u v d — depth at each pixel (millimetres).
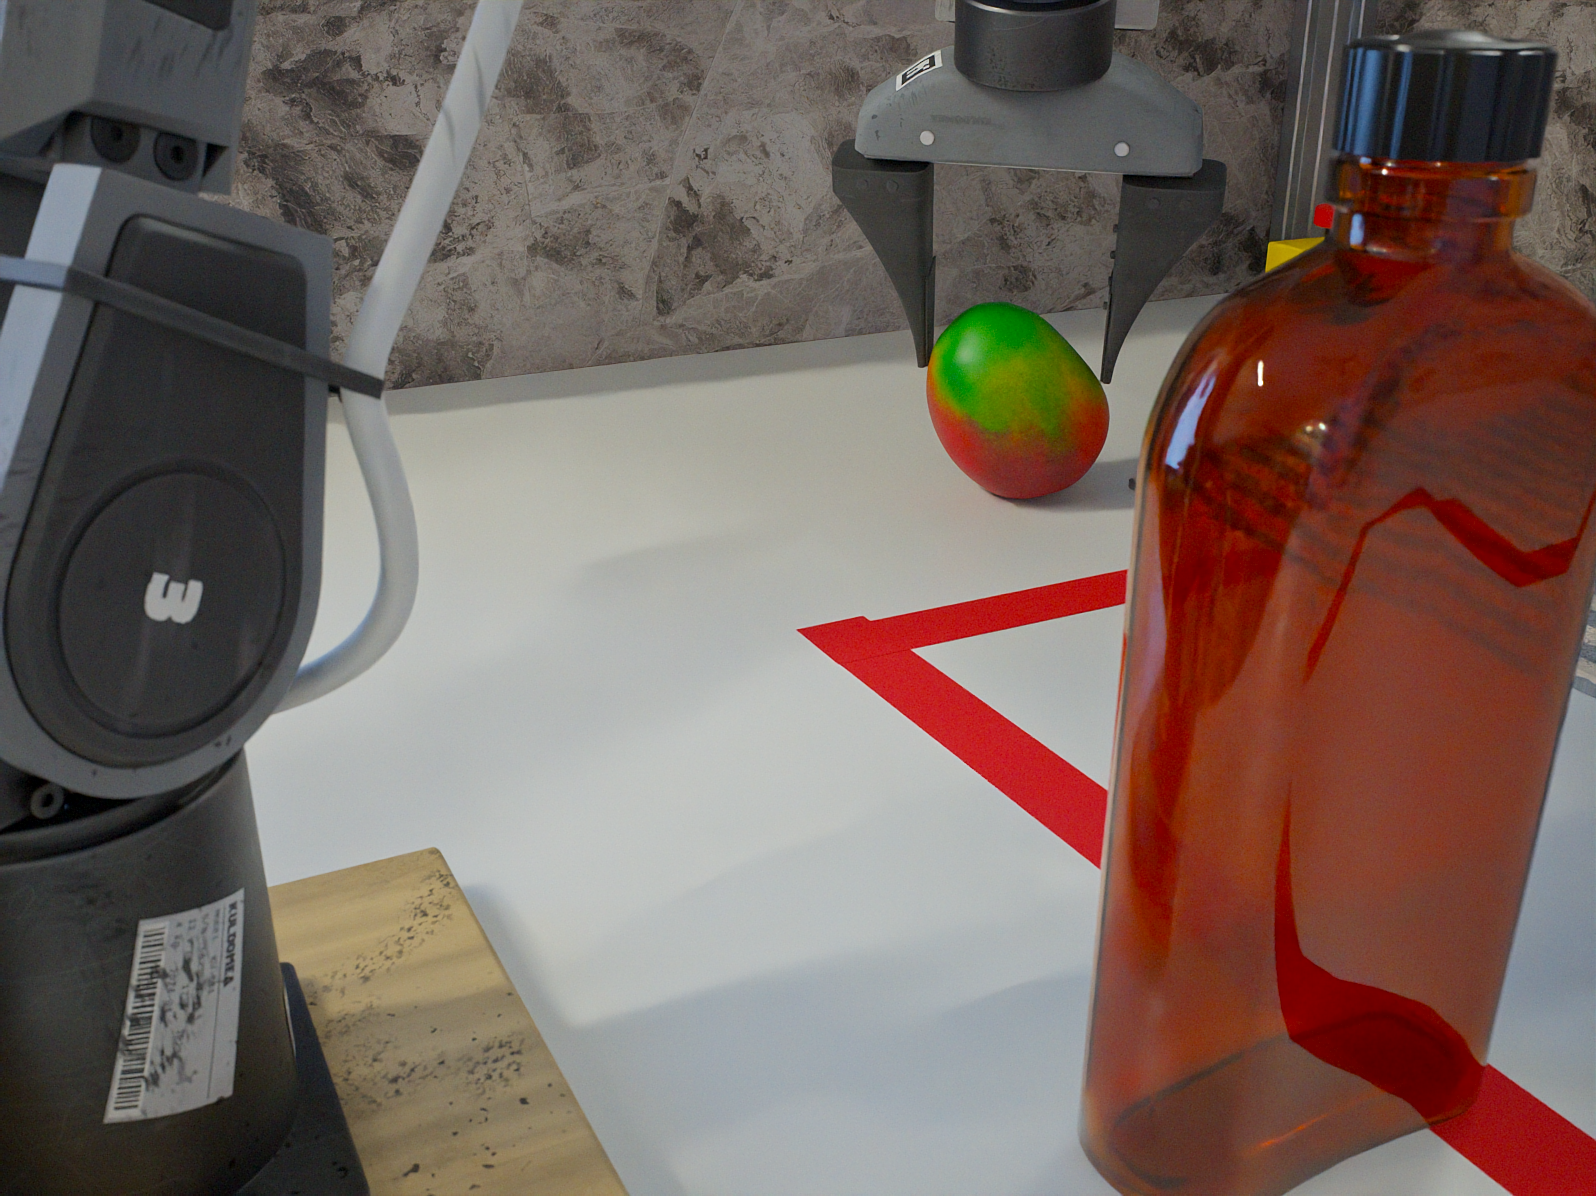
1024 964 366
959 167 980
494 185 847
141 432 211
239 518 230
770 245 938
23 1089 244
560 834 421
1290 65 1072
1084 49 555
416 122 816
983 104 582
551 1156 287
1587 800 437
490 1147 290
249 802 267
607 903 390
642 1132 313
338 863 407
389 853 411
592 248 886
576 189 870
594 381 878
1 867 229
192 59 227
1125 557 618
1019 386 642
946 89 581
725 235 922
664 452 750
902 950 371
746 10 879
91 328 203
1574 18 915
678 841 417
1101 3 549
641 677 513
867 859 409
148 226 206
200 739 231
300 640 248
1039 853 412
